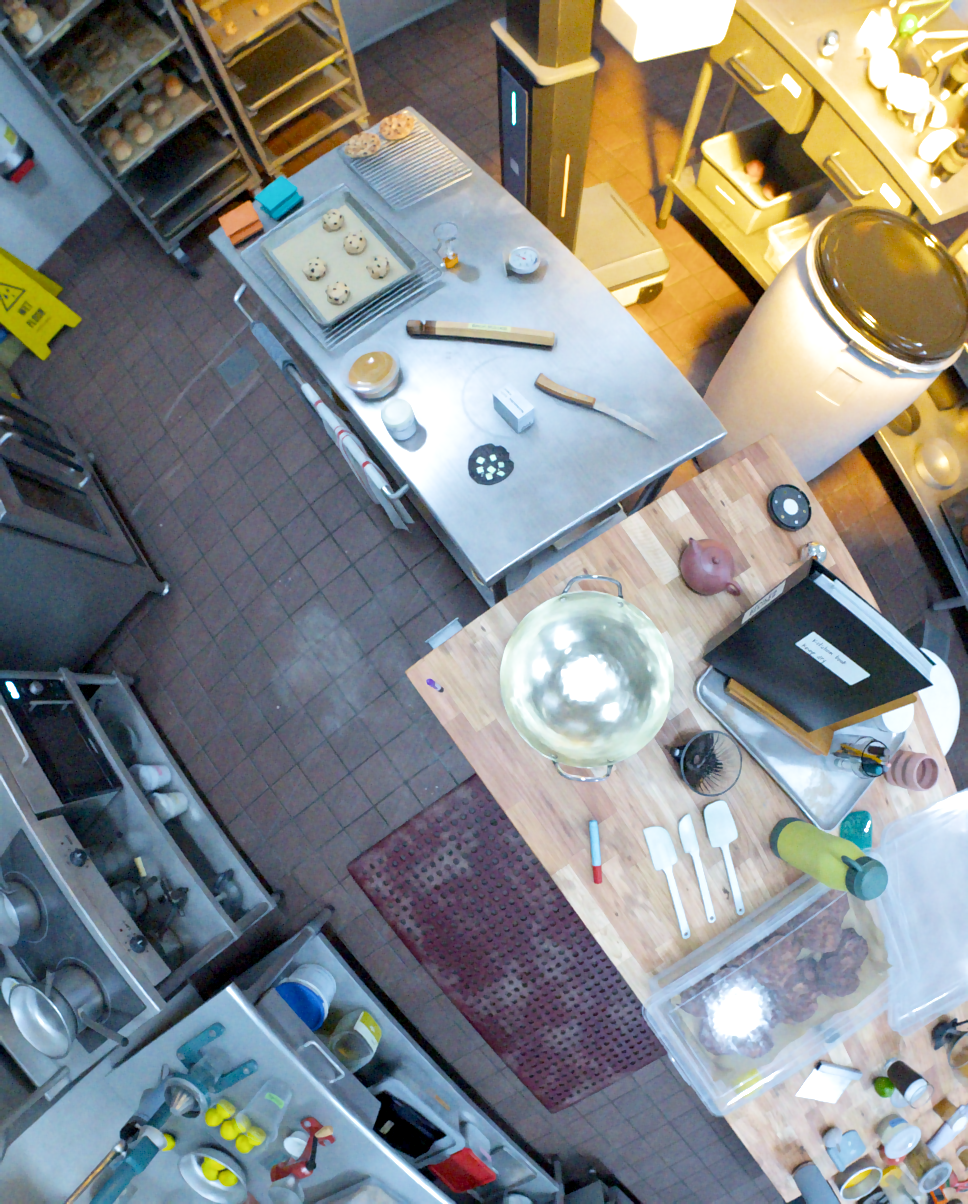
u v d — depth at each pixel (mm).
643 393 799
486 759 937
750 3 523
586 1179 2260
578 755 875
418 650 1774
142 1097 1248
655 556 857
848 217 633
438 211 708
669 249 1406
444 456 834
